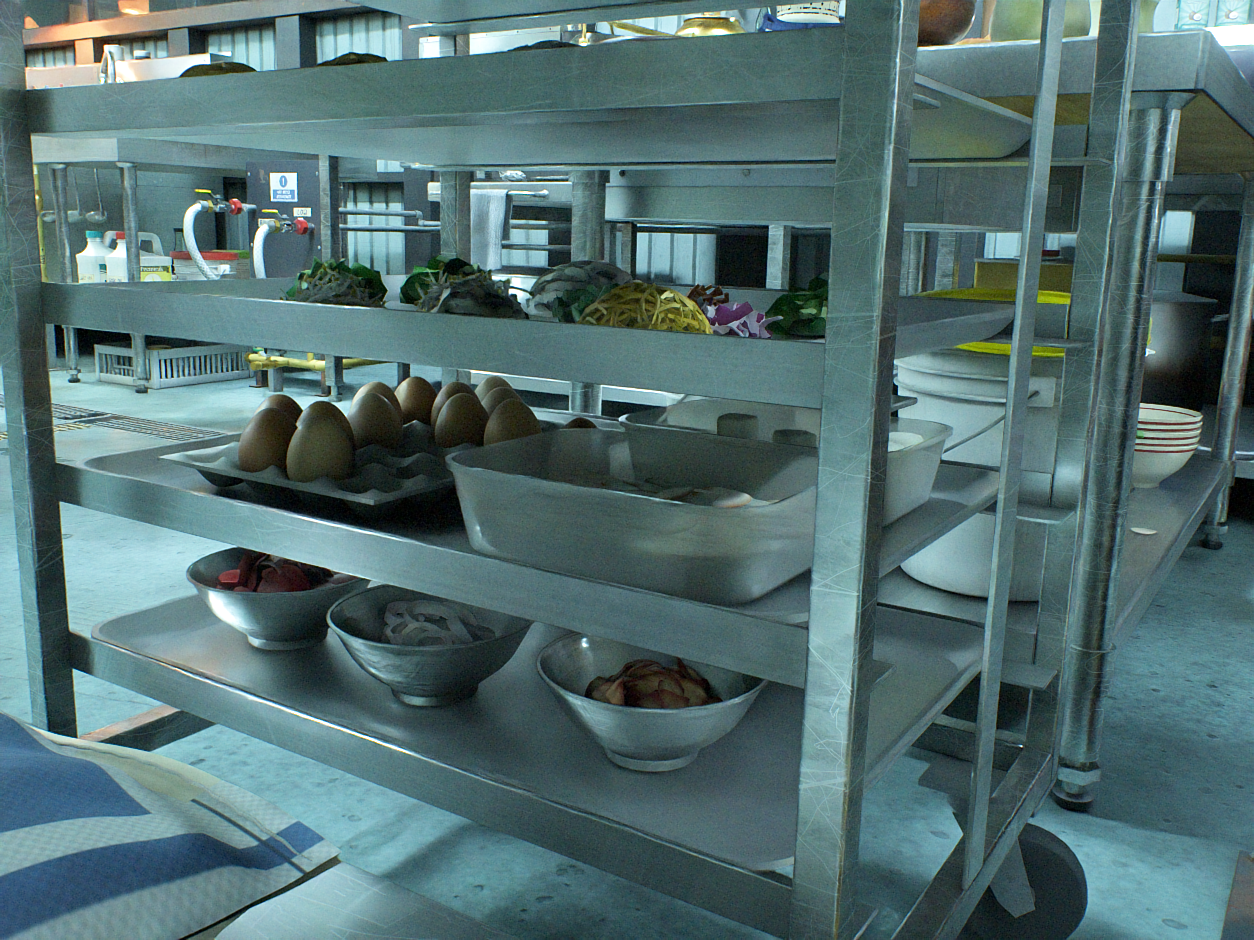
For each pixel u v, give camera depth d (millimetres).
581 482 713
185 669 733
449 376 1105
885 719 735
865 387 426
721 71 458
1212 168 1878
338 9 4452
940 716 903
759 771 659
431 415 924
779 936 509
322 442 730
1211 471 1914
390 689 763
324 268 712
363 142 766
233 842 459
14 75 711
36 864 394
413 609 753
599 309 570
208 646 831
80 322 724
